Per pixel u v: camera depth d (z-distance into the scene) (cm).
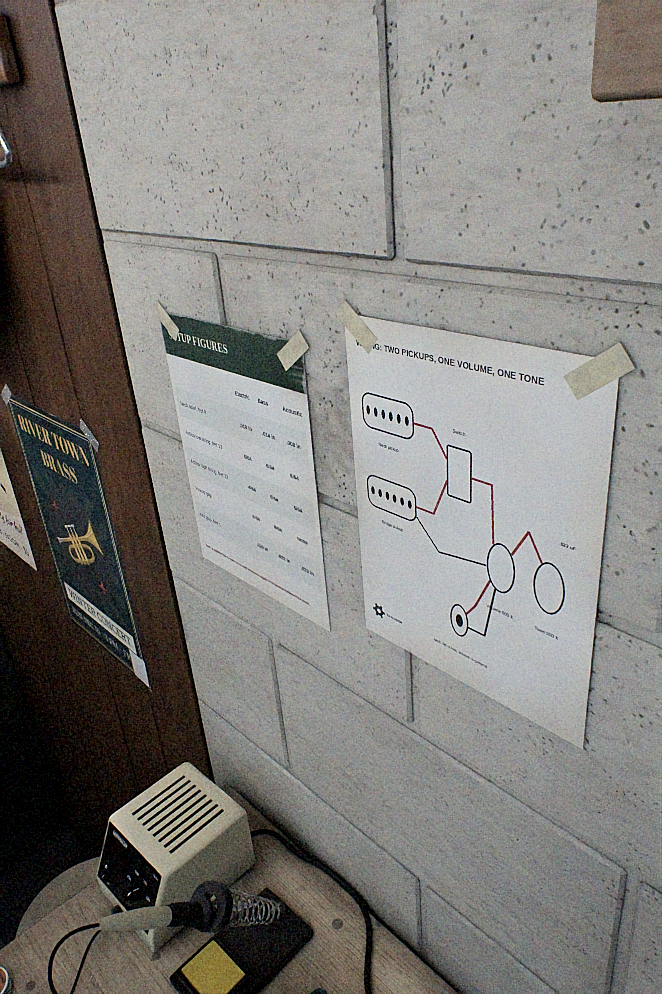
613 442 42.3
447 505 53.5
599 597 46.9
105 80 65.5
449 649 59.2
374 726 72.1
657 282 37.2
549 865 60.3
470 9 39.1
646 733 48.1
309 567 69.9
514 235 41.9
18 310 99.3
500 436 47.8
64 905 89.9
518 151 39.9
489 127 40.7
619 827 52.9
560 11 35.9
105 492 100.3
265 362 63.2
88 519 108.6
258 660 85.3
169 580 95.5
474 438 49.4
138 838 85.7
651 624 44.8
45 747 194.1
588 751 52.4
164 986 80.6
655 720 47.2
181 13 55.3
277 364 62.1
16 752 191.8
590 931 59.5
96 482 101.1
